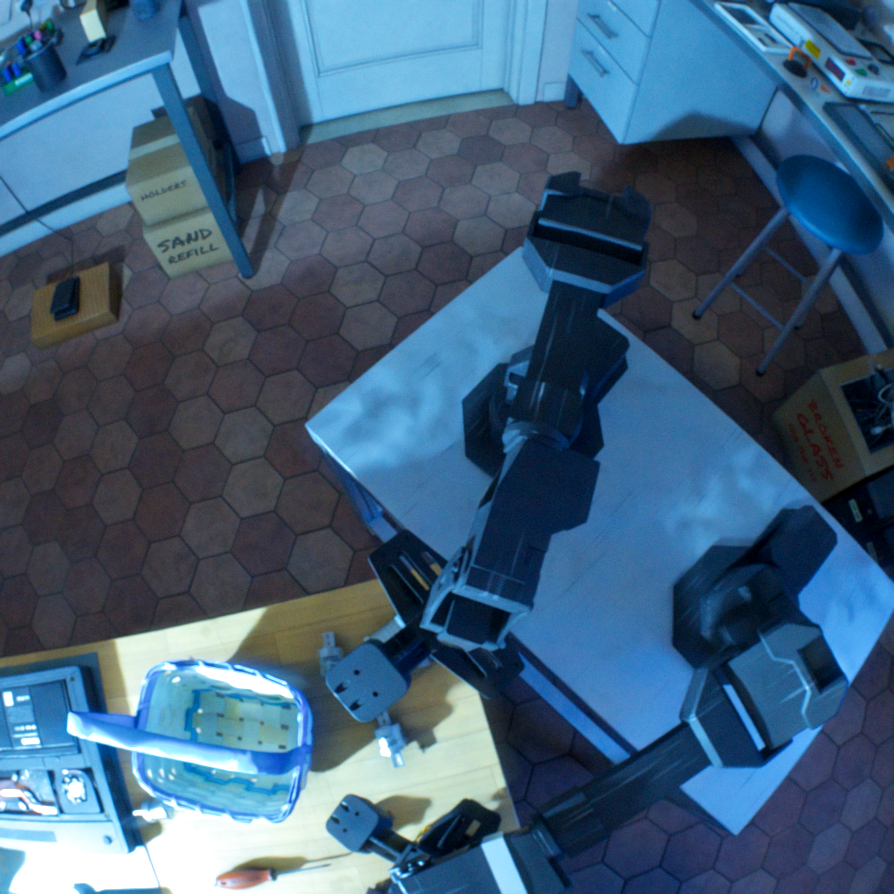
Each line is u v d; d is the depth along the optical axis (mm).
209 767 598
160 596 1463
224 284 1816
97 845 532
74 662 646
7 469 1600
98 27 997
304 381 1681
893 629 1366
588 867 1195
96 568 1489
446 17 1780
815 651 397
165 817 558
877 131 865
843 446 1305
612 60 1615
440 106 2112
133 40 1031
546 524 380
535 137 2038
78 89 979
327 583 1475
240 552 1506
